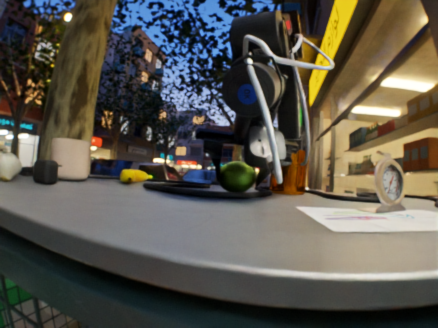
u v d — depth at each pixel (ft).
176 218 0.493
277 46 0.860
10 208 0.356
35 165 0.873
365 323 0.235
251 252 0.293
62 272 0.327
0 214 0.351
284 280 0.224
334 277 0.213
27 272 0.331
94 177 1.803
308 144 1.197
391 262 0.235
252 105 0.811
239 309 0.293
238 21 0.864
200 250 0.290
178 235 0.355
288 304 0.221
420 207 0.867
